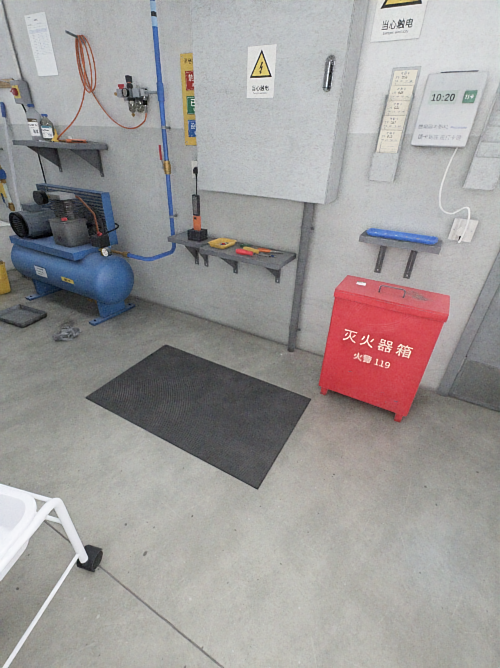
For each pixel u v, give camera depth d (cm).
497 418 162.8
